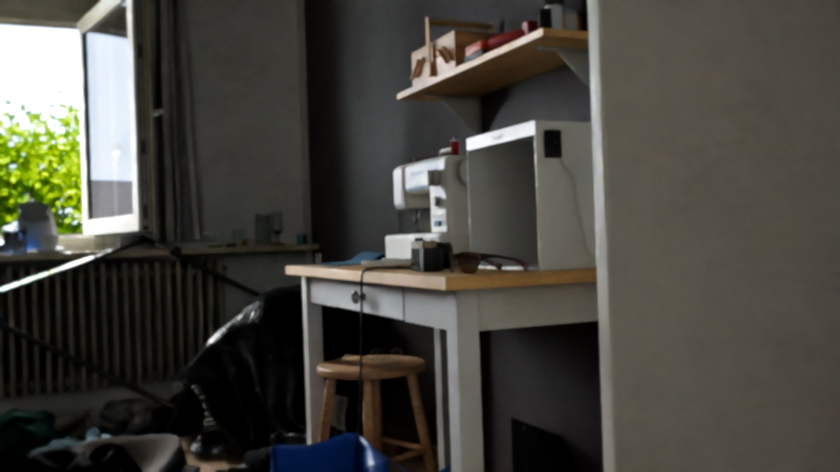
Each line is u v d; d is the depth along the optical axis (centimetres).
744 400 66.1
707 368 64.8
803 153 68.9
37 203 385.7
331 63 400.1
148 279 403.4
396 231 330.2
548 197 166.7
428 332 304.5
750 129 66.8
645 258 62.8
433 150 295.8
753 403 66.5
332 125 401.5
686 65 64.6
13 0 416.9
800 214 68.6
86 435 327.2
